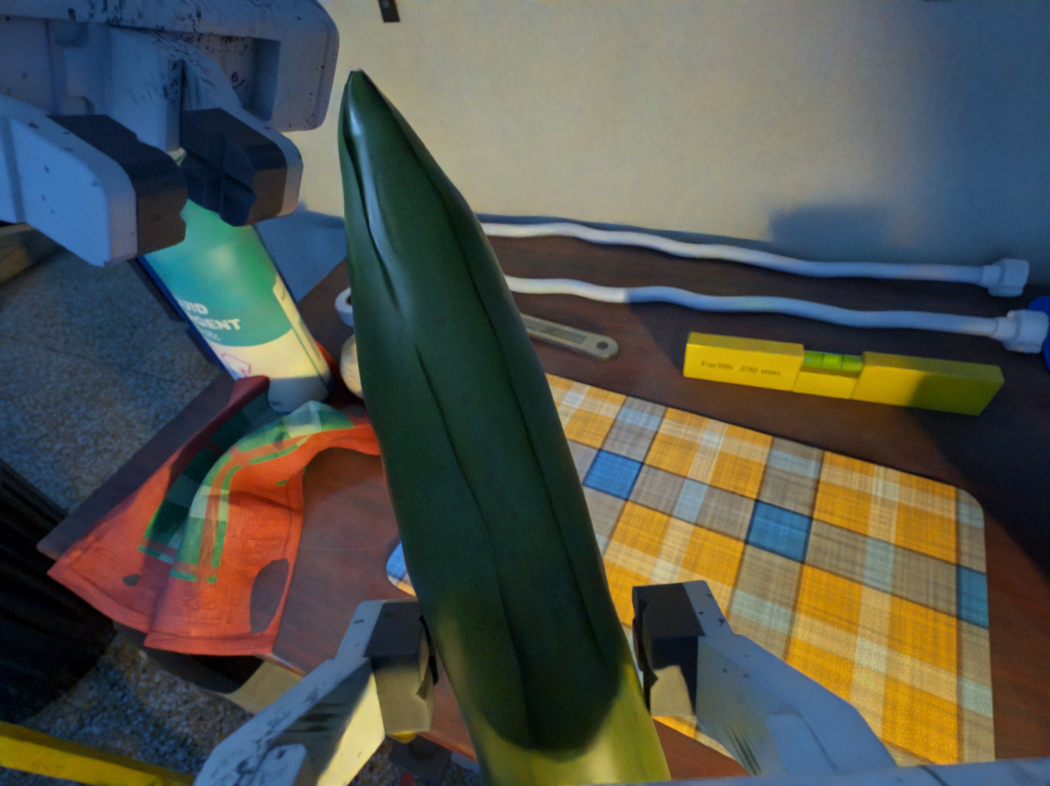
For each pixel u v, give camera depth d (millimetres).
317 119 182
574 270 624
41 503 1095
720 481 405
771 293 555
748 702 83
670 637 91
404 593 374
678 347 515
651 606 99
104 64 117
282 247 946
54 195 84
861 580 343
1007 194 494
